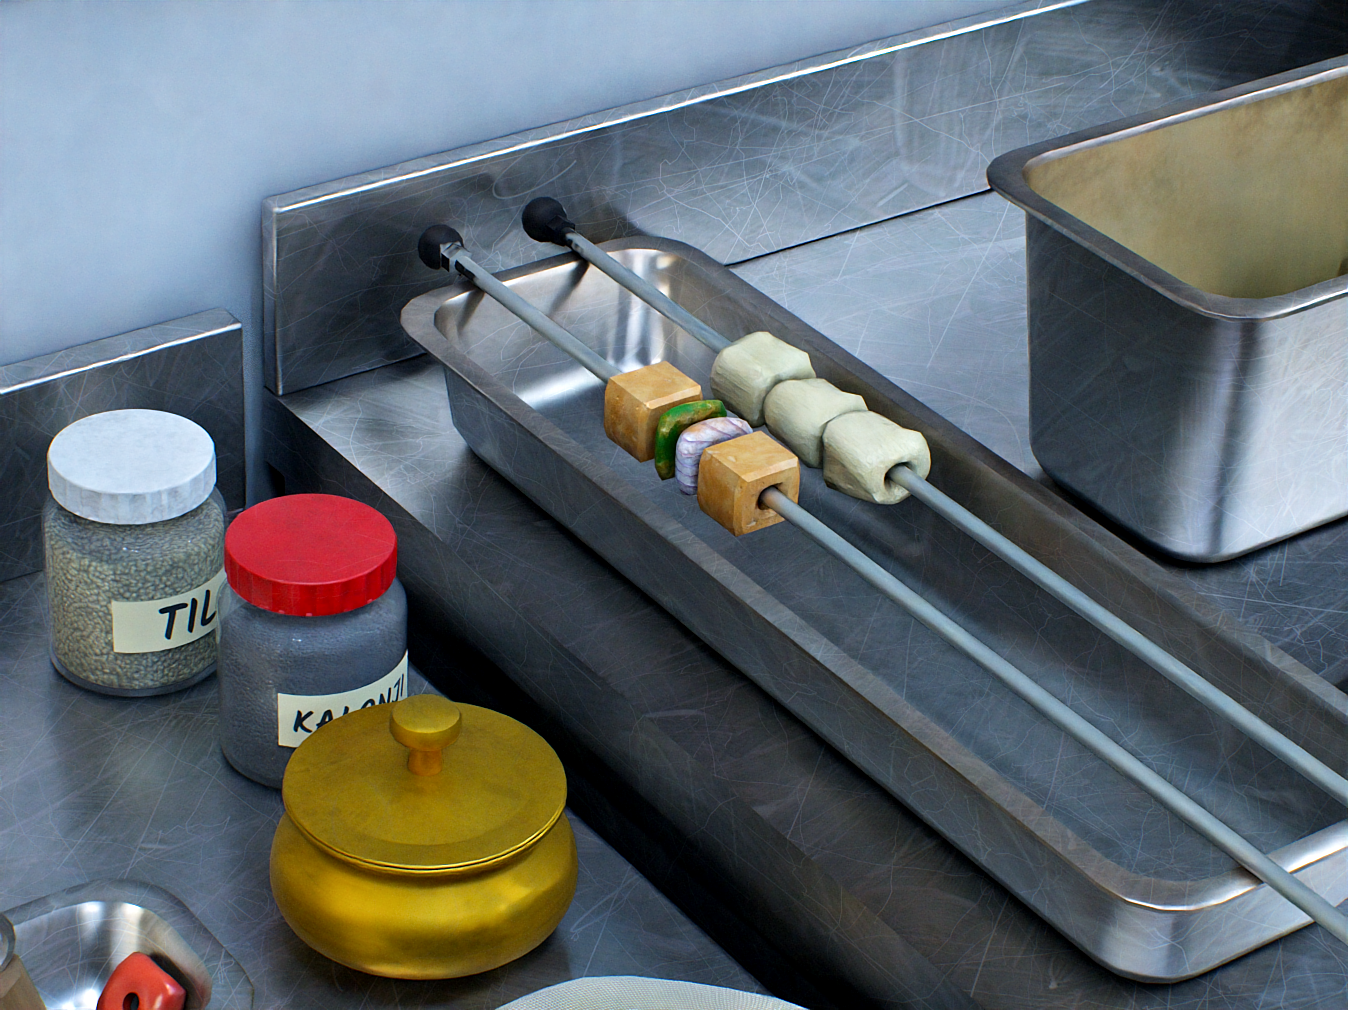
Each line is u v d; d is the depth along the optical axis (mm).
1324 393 1495
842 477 1462
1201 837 1360
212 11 1526
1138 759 1402
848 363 1541
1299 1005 1276
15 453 1536
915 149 1794
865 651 1460
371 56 1589
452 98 1628
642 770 1428
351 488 1580
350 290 1614
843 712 1366
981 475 1471
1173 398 1476
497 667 1532
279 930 1364
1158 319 1465
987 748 1404
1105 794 1381
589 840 1423
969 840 1320
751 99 1709
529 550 1517
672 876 1453
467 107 1636
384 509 1558
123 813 1424
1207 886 1228
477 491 1557
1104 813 1370
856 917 1322
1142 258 1456
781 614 1365
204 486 1467
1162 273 1445
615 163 1675
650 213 1704
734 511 1428
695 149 1702
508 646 1496
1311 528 1555
